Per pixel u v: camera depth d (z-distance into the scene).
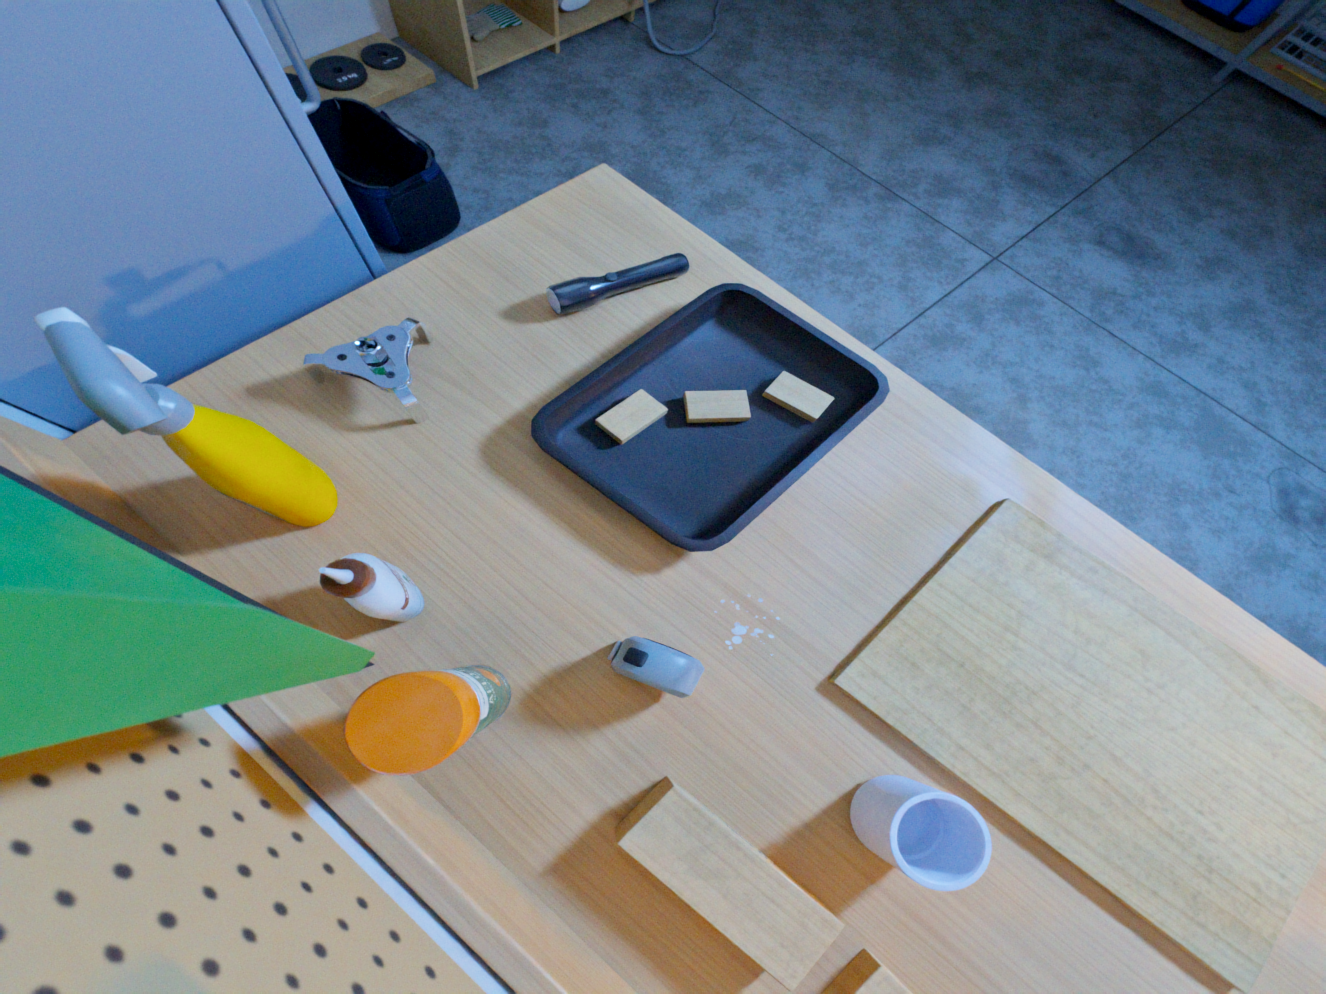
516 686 0.492
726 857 0.429
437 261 0.631
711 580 0.540
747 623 0.530
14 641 0.116
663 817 0.434
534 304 0.624
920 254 1.886
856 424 0.572
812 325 0.608
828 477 0.588
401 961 0.282
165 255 0.553
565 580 0.527
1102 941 0.470
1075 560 0.570
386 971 0.268
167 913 0.212
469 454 0.559
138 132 0.462
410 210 1.548
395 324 0.600
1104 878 0.475
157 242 0.538
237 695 0.195
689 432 0.589
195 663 0.166
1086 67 2.305
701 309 0.610
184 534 0.509
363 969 0.259
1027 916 0.471
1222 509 1.666
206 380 0.559
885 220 1.922
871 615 0.543
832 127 2.048
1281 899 0.482
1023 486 0.606
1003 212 1.987
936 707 0.509
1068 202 2.038
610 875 0.452
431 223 1.624
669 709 0.498
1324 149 2.274
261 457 0.414
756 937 0.414
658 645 0.457
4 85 0.393
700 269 0.662
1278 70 2.254
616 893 0.449
